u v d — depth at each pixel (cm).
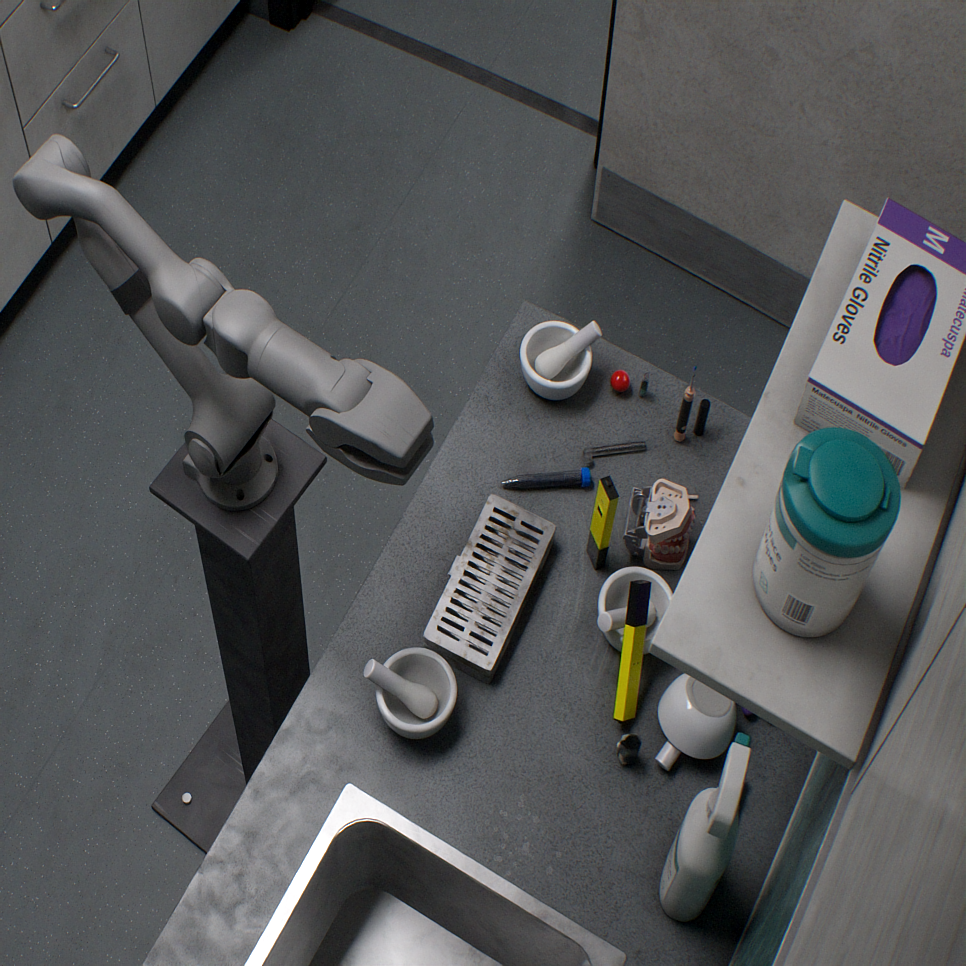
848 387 129.9
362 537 300.1
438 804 177.4
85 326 329.4
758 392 305.8
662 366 310.7
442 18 361.0
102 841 278.1
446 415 310.4
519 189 334.8
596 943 168.0
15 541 307.6
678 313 316.2
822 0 244.0
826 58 253.0
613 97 296.5
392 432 156.9
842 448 116.5
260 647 219.6
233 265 332.7
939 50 234.0
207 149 348.6
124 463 313.0
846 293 134.4
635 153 304.3
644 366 200.9
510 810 176.1
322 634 291.8
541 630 185.7
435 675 181.5
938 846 68.4
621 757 175.6
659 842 172.5
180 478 195.5
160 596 298.8
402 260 328.8
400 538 193.1
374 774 179.8
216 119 352.6
